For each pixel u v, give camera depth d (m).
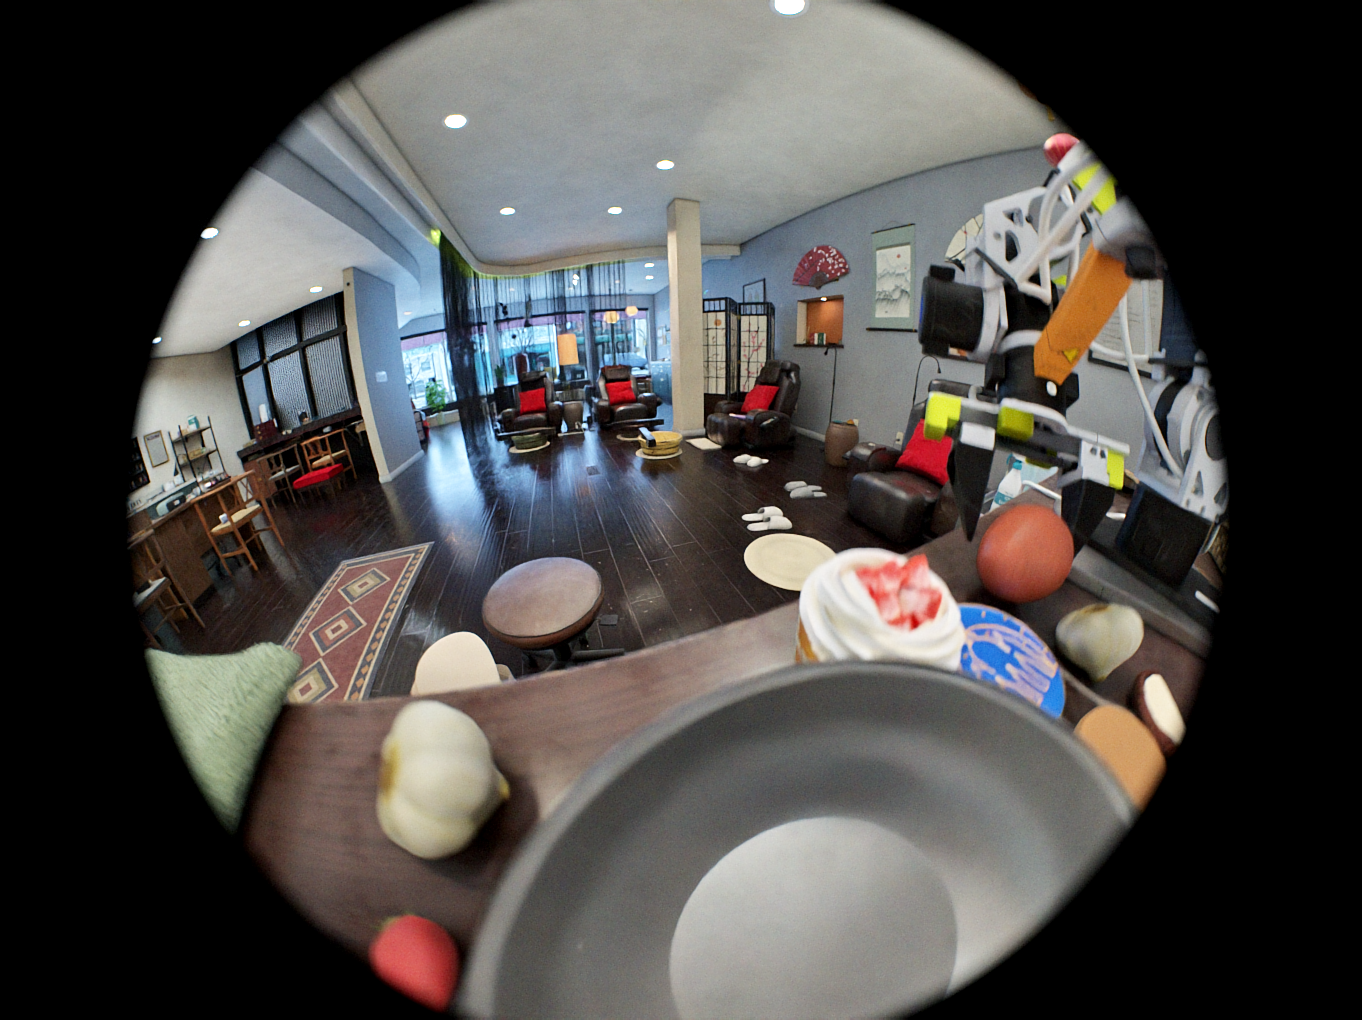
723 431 3.299
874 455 1.905
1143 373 0.641
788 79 0.871
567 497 2.388
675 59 0.781
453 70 0.531
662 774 0.065
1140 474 0.118
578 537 1.854
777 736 0.079
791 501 2.214
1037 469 0.751
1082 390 1.078
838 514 2.018
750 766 0.076
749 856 0.062
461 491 2.624
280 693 0.076
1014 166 0.793
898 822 0.060
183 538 0.794
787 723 0.078
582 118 1.253
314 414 3.052
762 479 2.604
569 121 1.261
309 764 0.061
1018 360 0.139
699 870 0.058
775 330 4.056
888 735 0.074
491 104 0.900
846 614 0.092
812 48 0.591
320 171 0.726
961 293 0.153
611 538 1.836
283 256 1.105
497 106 0.935
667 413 5.622
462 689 0.114
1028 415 0.132
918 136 1.053
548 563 0.914
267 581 1.280
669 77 0.931
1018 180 0.835
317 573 1.433
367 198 1.308
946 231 1.562
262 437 2.498
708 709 0.066
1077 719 0.065
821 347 3.375
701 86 1.012
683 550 1.708
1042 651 0.096
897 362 2.507
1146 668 0.061
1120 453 0.099
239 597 1.073
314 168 0.665
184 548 0.796
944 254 1.678
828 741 0.078
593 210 2.815
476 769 0.062
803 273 3.223
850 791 0.071
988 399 1.418
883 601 0.092
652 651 0.139
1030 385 0.132
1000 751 0.051
